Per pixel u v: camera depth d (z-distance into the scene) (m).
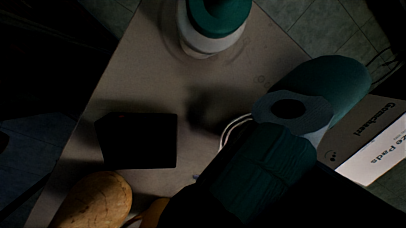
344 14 0.886
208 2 0.074
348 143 0.184
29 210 1.307
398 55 1.037
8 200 1.232
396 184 1.765
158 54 0.206
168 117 0.226
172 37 0.198
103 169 0.282
